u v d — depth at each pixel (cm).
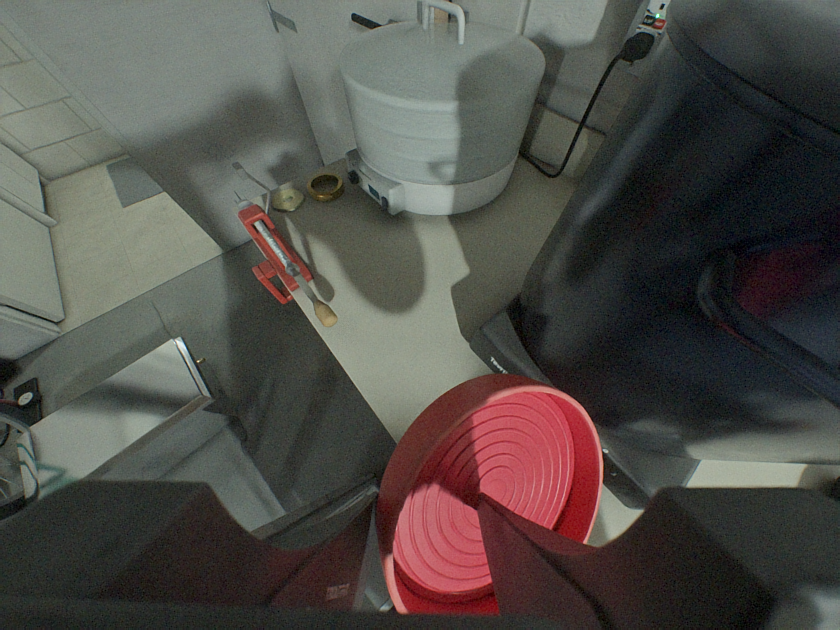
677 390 15.5
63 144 188.3
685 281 12.3
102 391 92.4
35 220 164.7
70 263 157.1
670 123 11.7
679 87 11.3
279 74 120.2
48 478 79.7
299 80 117.7
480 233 47.9
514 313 32.5
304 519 42.2
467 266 44.3
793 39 8.5
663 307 13.7
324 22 80.8
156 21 89.3
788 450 14.2
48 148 185.1
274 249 32.1
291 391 120.7
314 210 51.0
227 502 100.6
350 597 8.1
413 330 38.7
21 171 170.4
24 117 170.4
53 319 135.6
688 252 11.8
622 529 27.5
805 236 8.6
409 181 42.8
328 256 45.5
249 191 146.2
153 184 191.9
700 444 18.1
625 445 25.4
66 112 179.8
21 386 120.6
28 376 124.3
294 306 142.3
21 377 124.0
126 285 149.1
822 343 9.5
